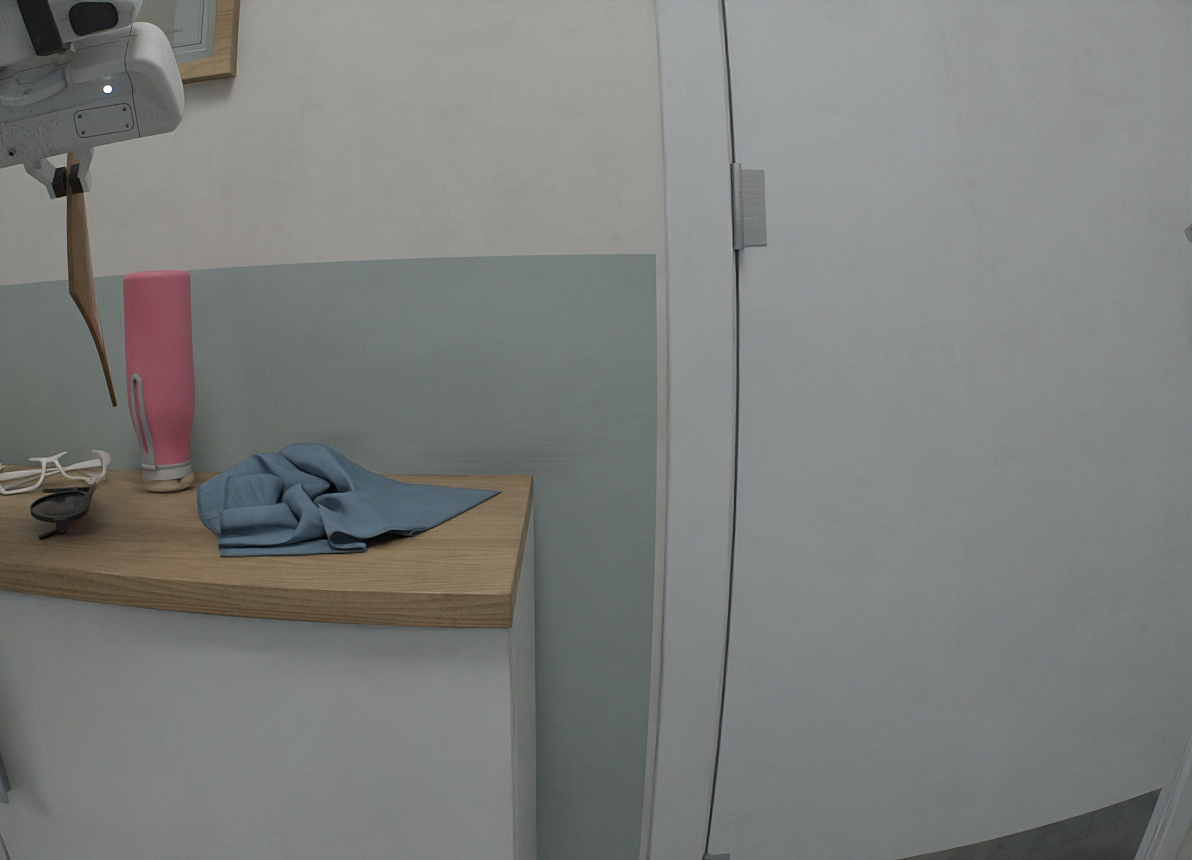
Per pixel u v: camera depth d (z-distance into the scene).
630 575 0.902
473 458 0.899
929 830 0.916
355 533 0.628
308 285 0.891
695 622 0.883
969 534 0.872
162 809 0.578
